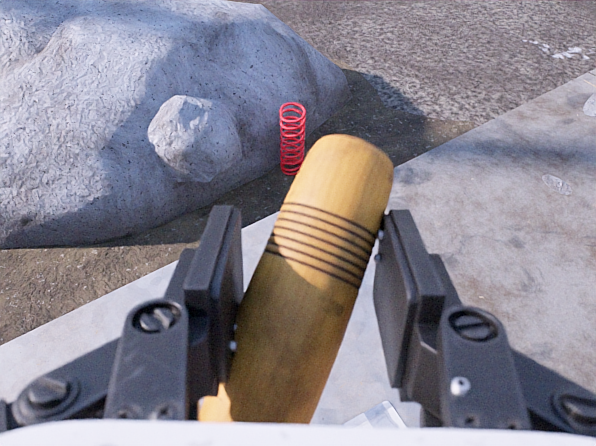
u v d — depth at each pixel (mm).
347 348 468
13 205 1703
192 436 58
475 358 80
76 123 1667
